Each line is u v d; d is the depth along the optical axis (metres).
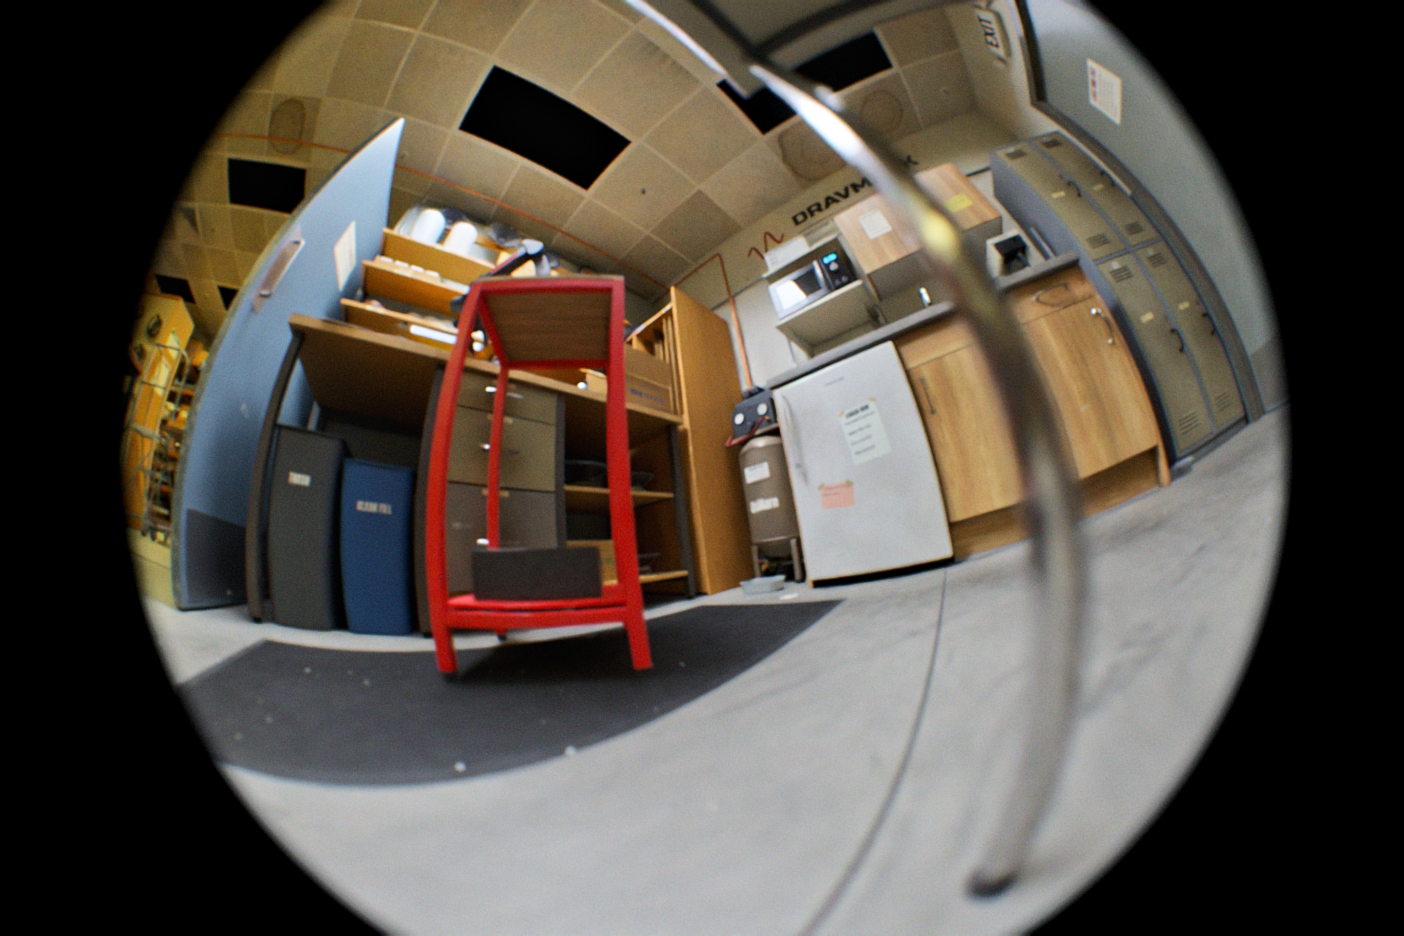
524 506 0.980
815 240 2.046
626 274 2.878
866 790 0.143
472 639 0.683
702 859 0.100
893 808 0.112
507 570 0.528
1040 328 0.726
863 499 1.097
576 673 0.505
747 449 1.687
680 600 1.426
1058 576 0.058
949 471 0.936
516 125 1.256
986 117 1.045
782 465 1.588
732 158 1.848
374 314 0.944
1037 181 0.710
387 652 0.417
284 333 0.479
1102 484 0.565
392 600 0.590
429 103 0.807
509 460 0.984
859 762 0.183
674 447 1.636
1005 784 0.078
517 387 1.074
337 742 0.093
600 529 1.929
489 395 0.977
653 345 2.350
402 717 0.209
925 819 0.088
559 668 0.525
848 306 1.596
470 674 0.426
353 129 0.598
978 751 0.128
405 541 0.680
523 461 1.023
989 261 1.046
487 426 0.951
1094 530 0.480
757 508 1.590
